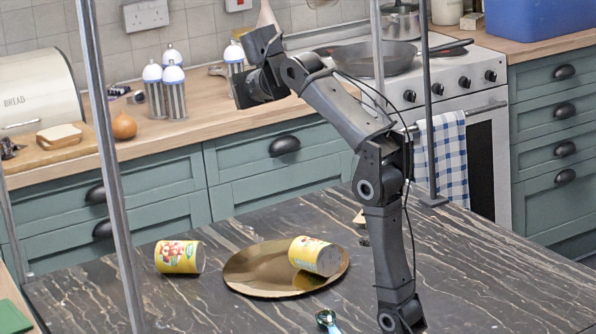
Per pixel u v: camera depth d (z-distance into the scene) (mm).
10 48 2858
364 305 2155
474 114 3180
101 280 2274
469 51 3334
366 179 1759
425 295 2192
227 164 2783
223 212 2802
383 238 1800
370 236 1814
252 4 3333
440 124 3092
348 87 2981
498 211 3427
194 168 2714
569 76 3515
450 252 2388
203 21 3238
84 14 1242
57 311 2131
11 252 2435
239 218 2601
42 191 2454
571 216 3696
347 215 2606
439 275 2279
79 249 2562
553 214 3635
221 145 2749
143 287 2241
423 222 2553
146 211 2653
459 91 3204
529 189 3519
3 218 2403
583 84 3555
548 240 3641
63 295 2203
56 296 2198
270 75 1844
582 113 3593
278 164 2877
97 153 2506
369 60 3219
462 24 3604
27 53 2794
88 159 2492
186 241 2303
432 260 2351
